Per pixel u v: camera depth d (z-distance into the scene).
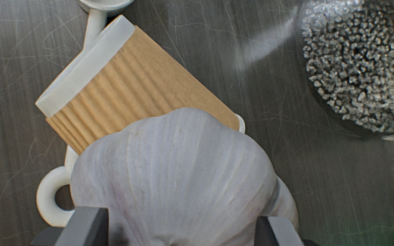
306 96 0.262
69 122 0.179
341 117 0.265
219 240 0.113
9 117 0.225
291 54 0.261
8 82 0.226
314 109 0.262
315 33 0.261
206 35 0.251
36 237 0.102
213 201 0.114
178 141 0.117
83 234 0.096
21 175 0.224
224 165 0.117
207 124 0.122
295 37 0.263
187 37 0.249
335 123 0.264
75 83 0.172
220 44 0.252
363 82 0.260
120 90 0.174
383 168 0.269
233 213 0.114
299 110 0.260
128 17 0.242
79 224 0.100
